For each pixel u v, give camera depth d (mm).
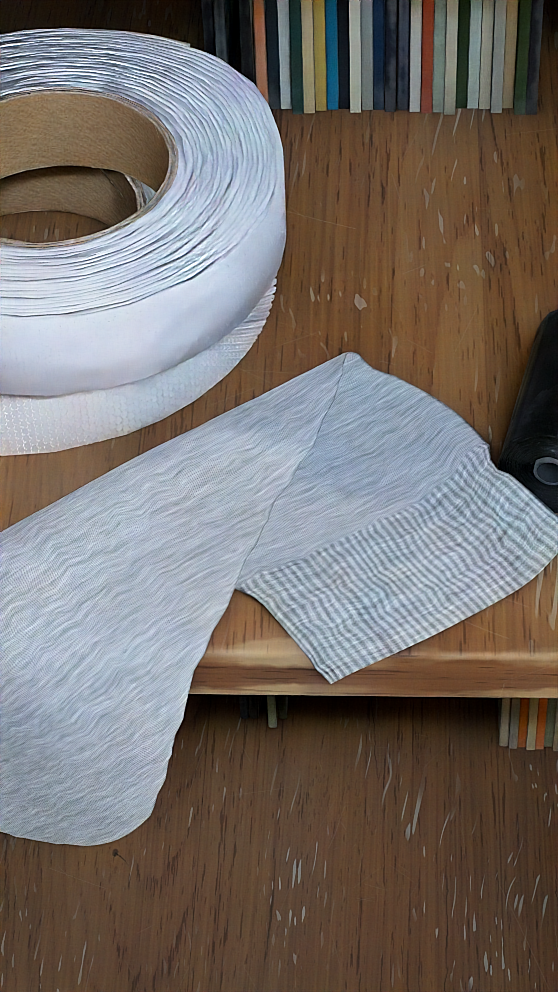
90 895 1036
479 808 1062
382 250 772
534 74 809
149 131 732
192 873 1042
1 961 1013
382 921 1021
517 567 666
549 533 666
